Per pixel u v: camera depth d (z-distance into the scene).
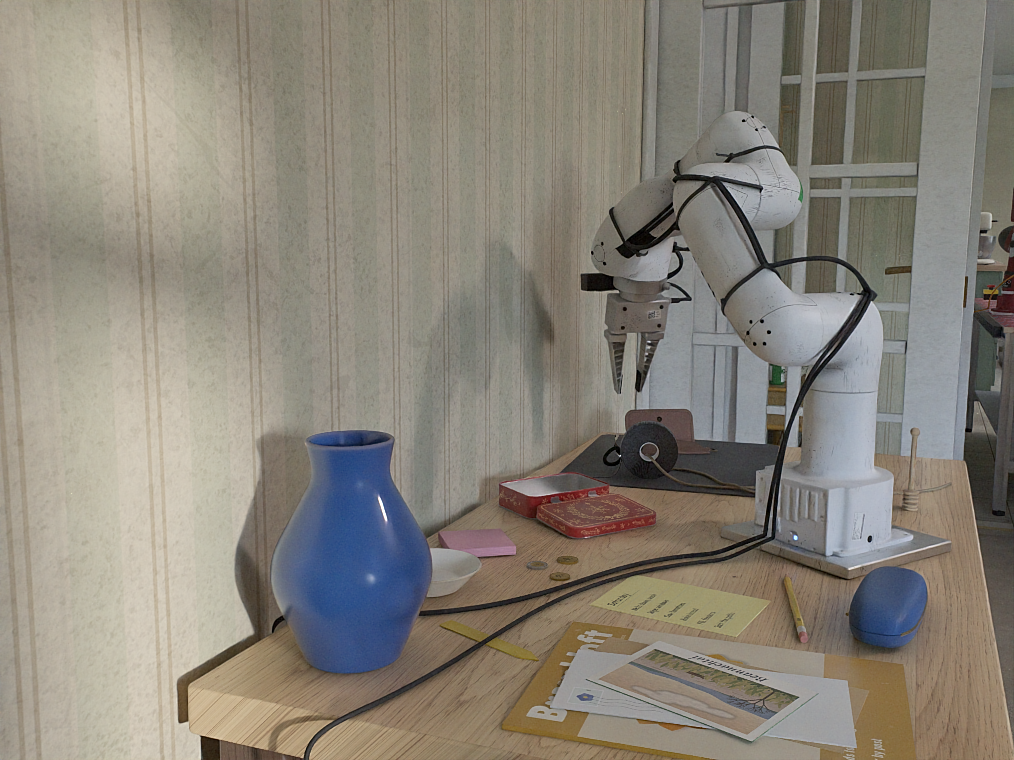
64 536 0.726
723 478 1.510
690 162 1.311
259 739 0.801
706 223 1.152
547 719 0.759
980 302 5.352
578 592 1.029
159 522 0.815
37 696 0.713
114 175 0.750
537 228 1.564
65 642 0.733
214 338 0.864
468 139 1.313
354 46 1.045
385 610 0.819
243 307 0.898
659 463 1.496
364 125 1.072
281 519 0.972
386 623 0.827
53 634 0.722
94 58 0.727
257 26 0.896
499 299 1.440
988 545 3.689
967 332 3.917
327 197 1.013
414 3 1.158
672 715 0.762
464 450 1.358
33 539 0.701
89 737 0.760
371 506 0.829
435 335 1.256
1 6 0.655
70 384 0.722
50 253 0.700
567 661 0.861
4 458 0.675
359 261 1.077
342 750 0.772
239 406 0.901
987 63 3.775
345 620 0.812
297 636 0.843
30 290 0.686
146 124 0.777
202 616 0.872
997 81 8.596
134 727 0.804
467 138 1.310
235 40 0.869
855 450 1.146
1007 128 8.631
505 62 1.411
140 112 0.770
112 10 0.740
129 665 0.794
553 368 1.670
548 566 1.116
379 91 1.097
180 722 0.854
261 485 0.939
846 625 0.955
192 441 0.846
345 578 0.805
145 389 0.791
